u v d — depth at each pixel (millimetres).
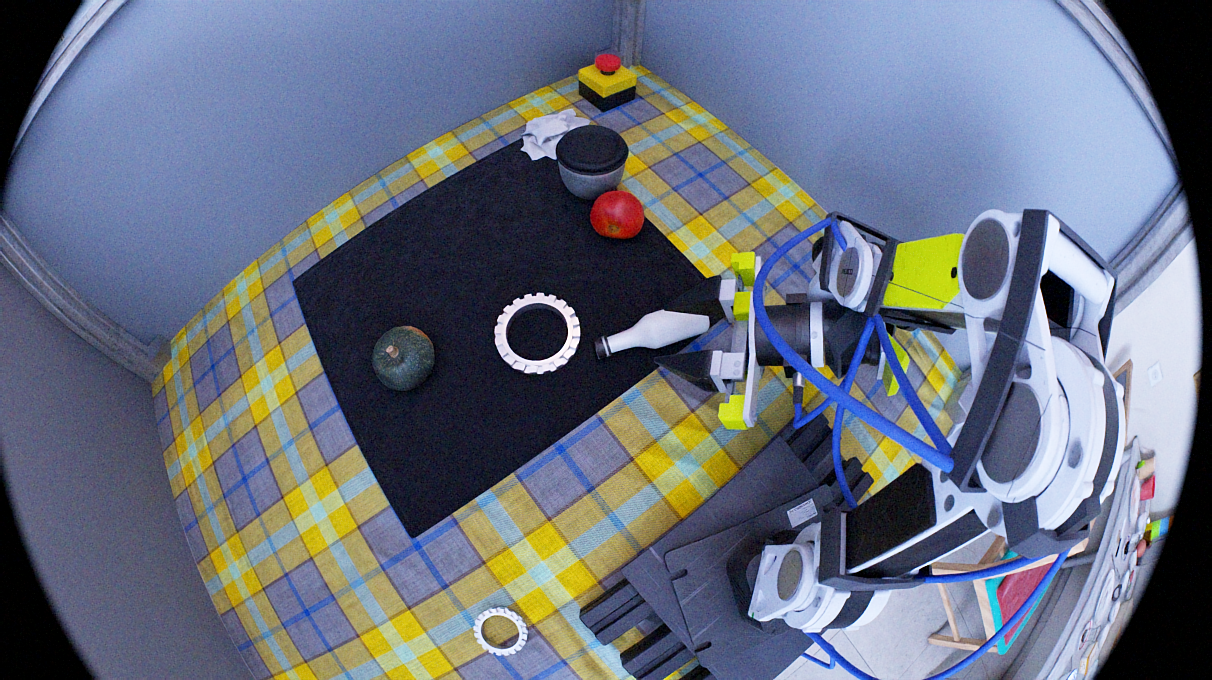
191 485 411
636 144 638
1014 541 86
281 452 445
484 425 467
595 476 450
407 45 475
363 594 386
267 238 549
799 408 347
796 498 387
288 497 423
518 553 416
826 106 478
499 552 416
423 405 474
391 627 373
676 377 494
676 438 467
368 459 447
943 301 171
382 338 456
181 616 259
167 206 363
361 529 416
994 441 109
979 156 320
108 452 281
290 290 535
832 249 316
